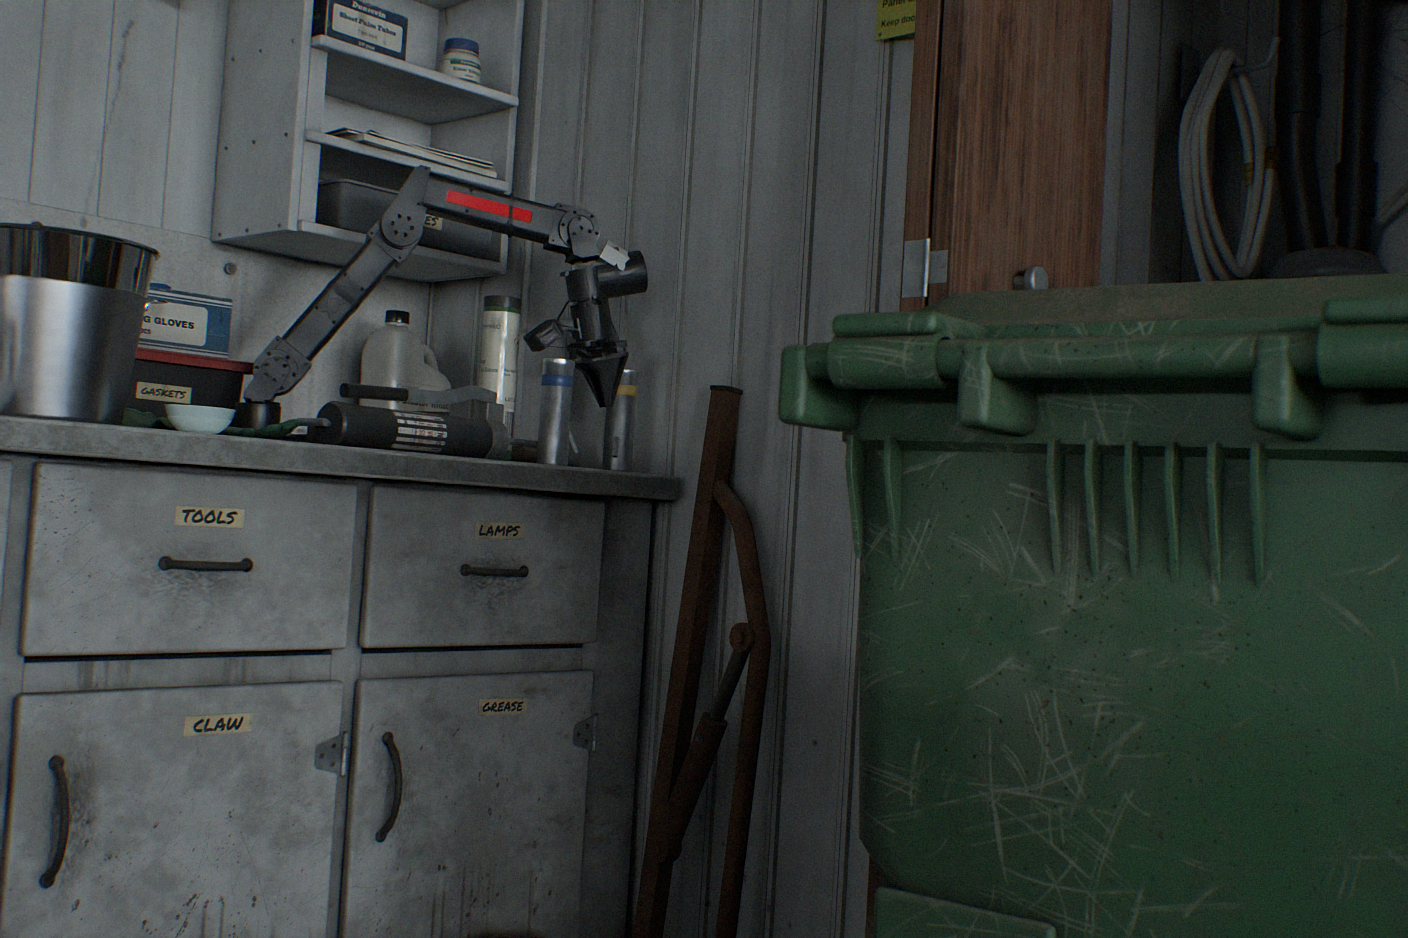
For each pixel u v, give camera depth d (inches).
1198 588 42.93
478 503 79.10
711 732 82.01
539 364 98.60
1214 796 42.48
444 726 77.66
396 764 74.24
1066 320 45.62
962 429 47.06
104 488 64.31
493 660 81.01
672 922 87.14
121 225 90.21
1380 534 40.12
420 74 94.02
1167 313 44.37
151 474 65.85
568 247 86.37
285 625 70.80
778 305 85.26
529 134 100.75
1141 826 43.69
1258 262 119.61
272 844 70.44
